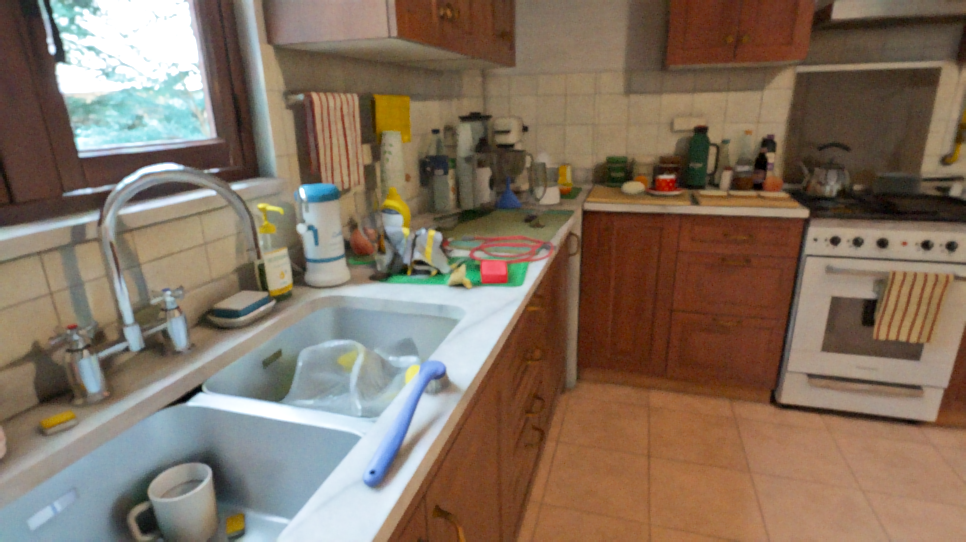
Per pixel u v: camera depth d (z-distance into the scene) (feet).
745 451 6.606
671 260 7.247
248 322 3.347
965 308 6.268
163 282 3.171
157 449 2.615
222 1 3.697
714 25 6.970
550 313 5.968
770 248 6.834
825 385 7.048
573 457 6.567
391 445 2.047
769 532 5.364
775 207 6.622
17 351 2.439
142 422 2.542
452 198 6.998
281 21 3.838
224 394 3.038
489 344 3.025
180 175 2.578
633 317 7.657
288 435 2.535
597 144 8.856
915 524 5.423
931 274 6.095
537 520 5.586
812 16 6.624
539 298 4.800
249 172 4.067
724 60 7.046
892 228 6.314
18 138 2.548
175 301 2.948
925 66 7.219
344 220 5.082
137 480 2.519
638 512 5.664
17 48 2.518
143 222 2.937
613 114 8.639
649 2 8.028
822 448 6.630
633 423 7.233
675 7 7.024
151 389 2.617
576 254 7.150
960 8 5.849
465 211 6.618
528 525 5.523
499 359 3.729
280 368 3.504
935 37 7.154
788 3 6.664
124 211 2.843
